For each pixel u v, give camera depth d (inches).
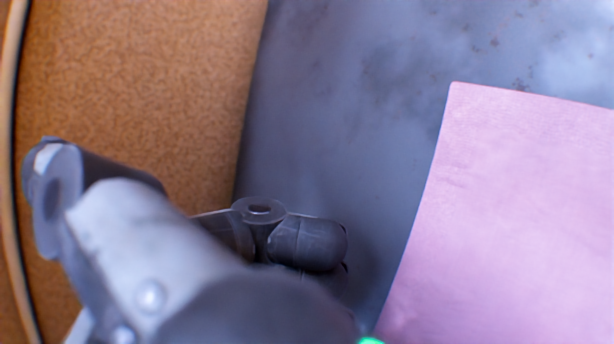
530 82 7.09
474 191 8.37
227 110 16.78
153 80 13.44
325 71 12.87
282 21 15.13
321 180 13.00
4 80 8.08
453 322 8.57
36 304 11.30
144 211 2.15
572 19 5.97
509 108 7.57
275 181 15.27
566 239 6.33
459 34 8.59
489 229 7.99
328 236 4.87
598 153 5.76
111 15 11.05
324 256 4.80
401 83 10.23
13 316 10.33
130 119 13.20
